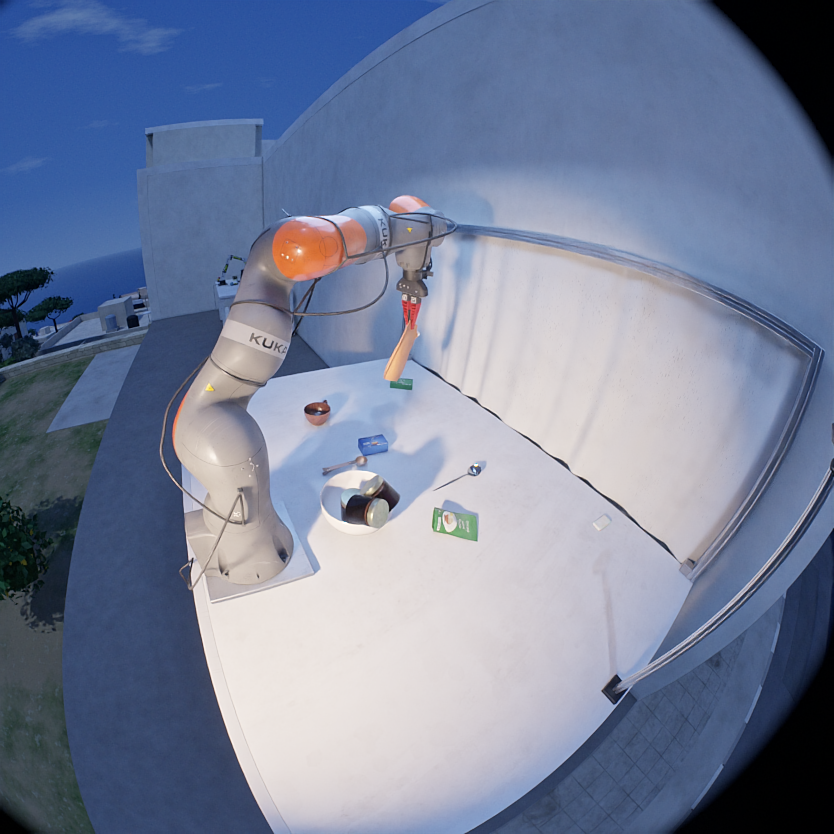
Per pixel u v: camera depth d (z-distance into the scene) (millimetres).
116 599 1231
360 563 810
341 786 322
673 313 646
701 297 546
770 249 286
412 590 736
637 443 837
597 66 499
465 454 1212
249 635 614
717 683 1461
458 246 1443
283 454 1201
